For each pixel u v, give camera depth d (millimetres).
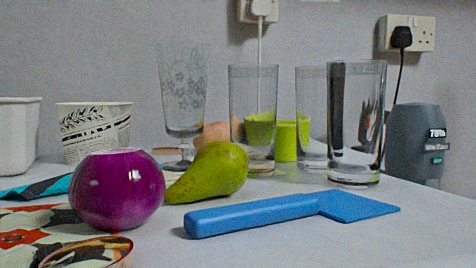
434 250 259
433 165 703
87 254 251
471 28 1045
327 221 318
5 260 243
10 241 274
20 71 722
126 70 780
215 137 628
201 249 261
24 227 303
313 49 905
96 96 768
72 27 742
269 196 395
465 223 312
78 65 752
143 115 800
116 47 770
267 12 798
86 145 559
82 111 549
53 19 731
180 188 359
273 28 867
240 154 379
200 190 363
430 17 955
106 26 761
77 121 553
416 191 414
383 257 248
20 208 353
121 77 779
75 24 743
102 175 278
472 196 1107
